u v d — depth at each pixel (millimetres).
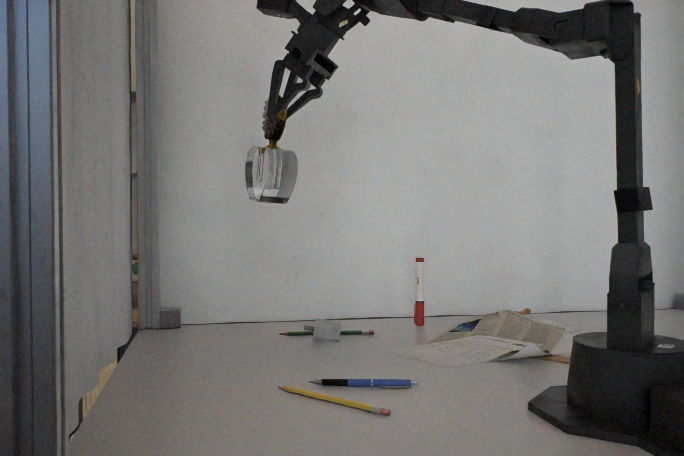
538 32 742
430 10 843
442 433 687
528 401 803
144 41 1302
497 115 1487
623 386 690
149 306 1315
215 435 683
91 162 856
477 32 1470
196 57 1361
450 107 1471
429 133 1460
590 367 714
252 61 1381
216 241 1378
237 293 1391
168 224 1361
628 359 689
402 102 1442
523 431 693
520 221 1500
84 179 833
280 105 920
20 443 438
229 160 1383
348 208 1435
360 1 912
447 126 1472
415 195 1453
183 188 1362
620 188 728
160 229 1360
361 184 1439
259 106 1384
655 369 681
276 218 1394
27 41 426
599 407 704
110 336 1008
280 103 919
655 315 1469
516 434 684
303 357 1050
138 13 1290
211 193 1374
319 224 1416
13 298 428
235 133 1383
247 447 648
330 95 1418
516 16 779
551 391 812
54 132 434
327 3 912
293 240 1404
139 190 1297
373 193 1445
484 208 1481
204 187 1370
